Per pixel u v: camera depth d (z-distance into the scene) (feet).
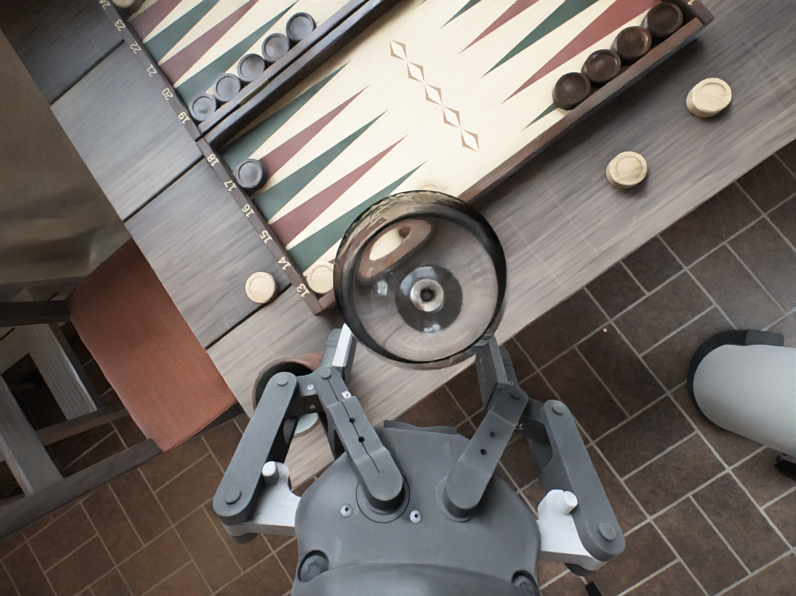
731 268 3.141
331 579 0.261
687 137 1.033
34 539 3.903
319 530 0.333
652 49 1.029
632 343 3.218
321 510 0.348
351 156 1.130
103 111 1.282
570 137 1.074
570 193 1.068
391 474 0.359
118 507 3.791
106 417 2.512
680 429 3.141
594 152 1.064
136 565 3.739
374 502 0.345
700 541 3.087
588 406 3.244
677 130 1.037
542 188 1.079
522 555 0.333
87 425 2.426
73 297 2.207
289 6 1.177
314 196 1.140
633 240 1.041
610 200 1.053
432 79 1.107
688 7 0.981
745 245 3.134
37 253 2.723
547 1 1.072
